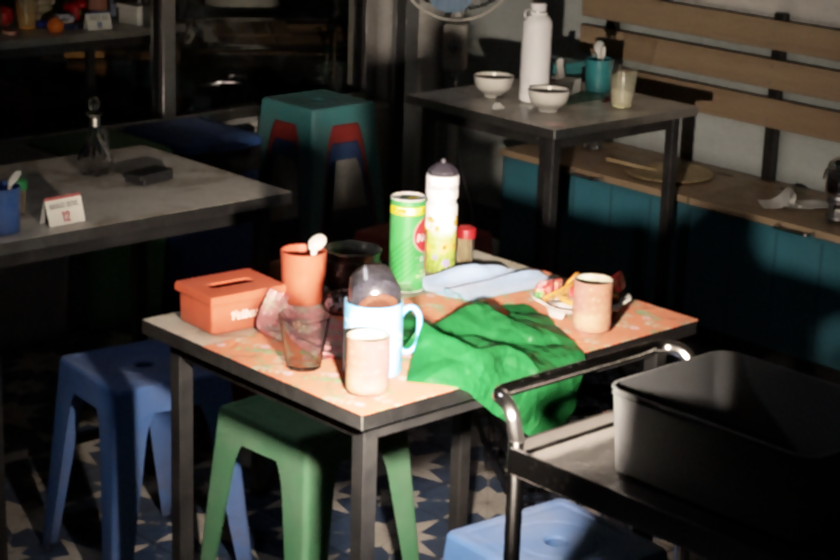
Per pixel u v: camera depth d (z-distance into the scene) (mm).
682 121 5992
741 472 2391
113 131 5701
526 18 5239
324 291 3458
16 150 5398
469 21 6650
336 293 3338
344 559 4063
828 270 5184
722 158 5895
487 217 6746
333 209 6597
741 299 5434
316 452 3524
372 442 2918
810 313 5255
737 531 2392
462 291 3450
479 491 4453
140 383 3796
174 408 3296
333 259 3402
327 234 6495
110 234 3880
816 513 2343
